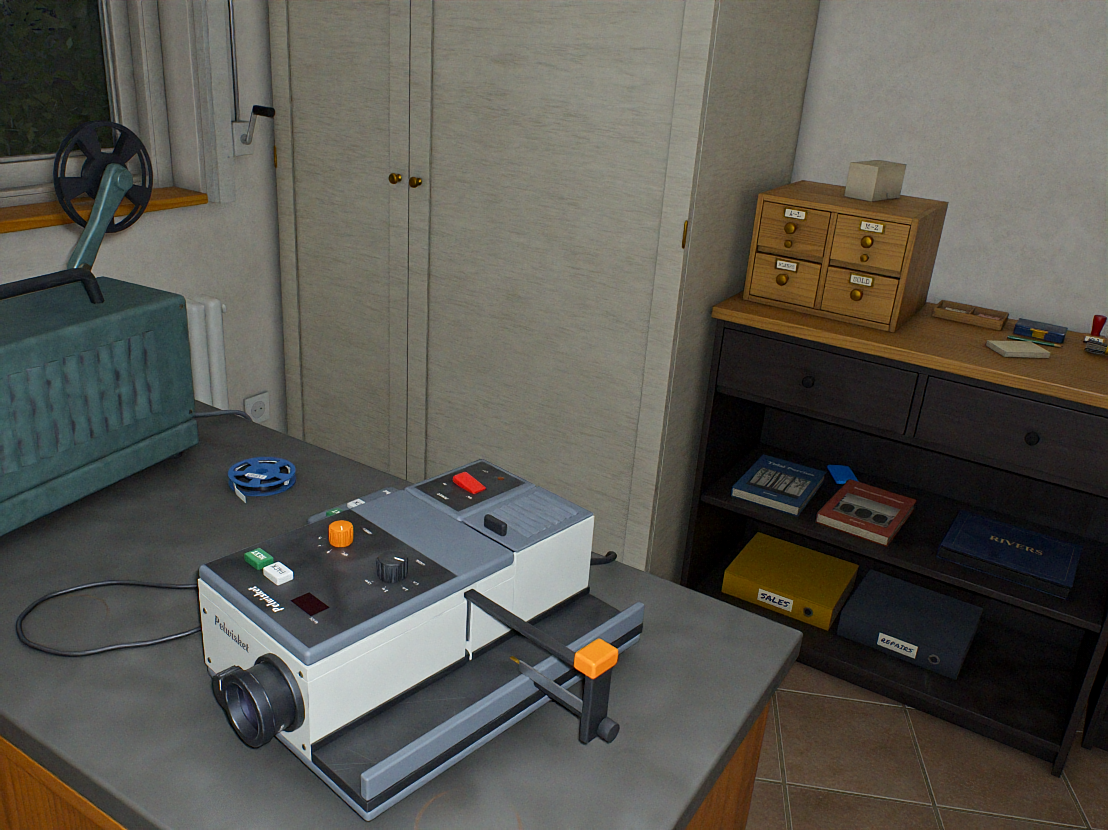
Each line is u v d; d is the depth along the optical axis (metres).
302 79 2.372
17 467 0.925
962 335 2.051
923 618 2.310
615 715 0.771
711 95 1.856
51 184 2.144
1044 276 2.162
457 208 2.233
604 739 0.745
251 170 2.456
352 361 2.577
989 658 2.289
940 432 1.955
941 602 2.382
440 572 0.737
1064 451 1.838
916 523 2.260
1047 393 1.812
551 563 0.818
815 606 2.346
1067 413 1.815
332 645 0.651
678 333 2.035
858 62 2.238
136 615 0.850
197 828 0.639
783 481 2.361
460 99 2.138
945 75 2.148
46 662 0.783
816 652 2.268
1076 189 2.077
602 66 1.930
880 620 2.290
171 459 1.133
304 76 2.365
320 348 2.630
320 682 0.654
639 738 0.749
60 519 0.991
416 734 0.691
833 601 2.352
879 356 1.976
